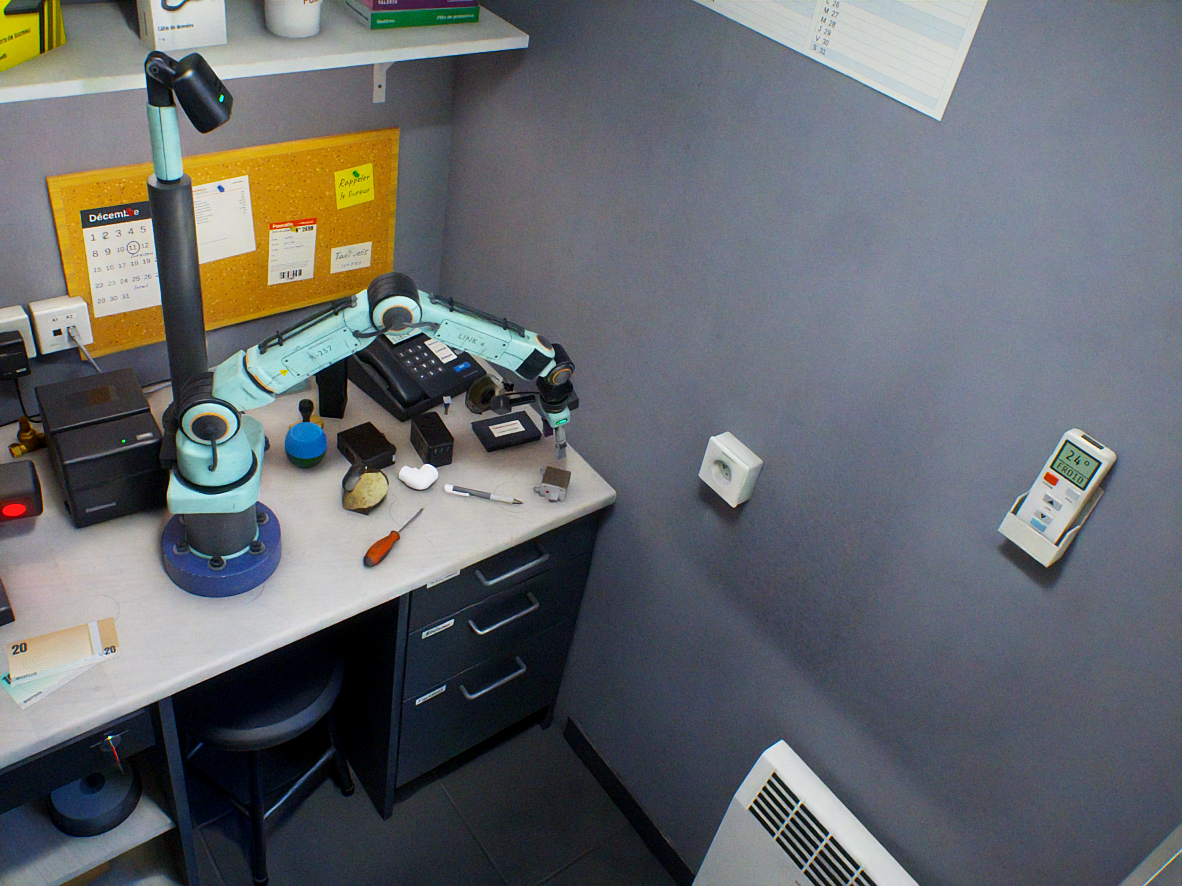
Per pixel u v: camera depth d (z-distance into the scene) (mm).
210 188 1664
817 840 1488
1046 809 1229
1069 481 1057
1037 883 1273
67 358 1702
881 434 1275
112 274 1647
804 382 1357
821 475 1380
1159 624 1047
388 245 1962
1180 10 875
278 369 1304
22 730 1259
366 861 1942
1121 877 1170
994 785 1285
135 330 1734
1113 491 1047
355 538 1589
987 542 1191
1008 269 1073
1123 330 992
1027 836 1265
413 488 1696
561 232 1713
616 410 1728
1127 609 1071
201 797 1995
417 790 2072
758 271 1368
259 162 1691
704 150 1387
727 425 1508
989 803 1300
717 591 1641
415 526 1628
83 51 1273
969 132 1065
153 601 1440
